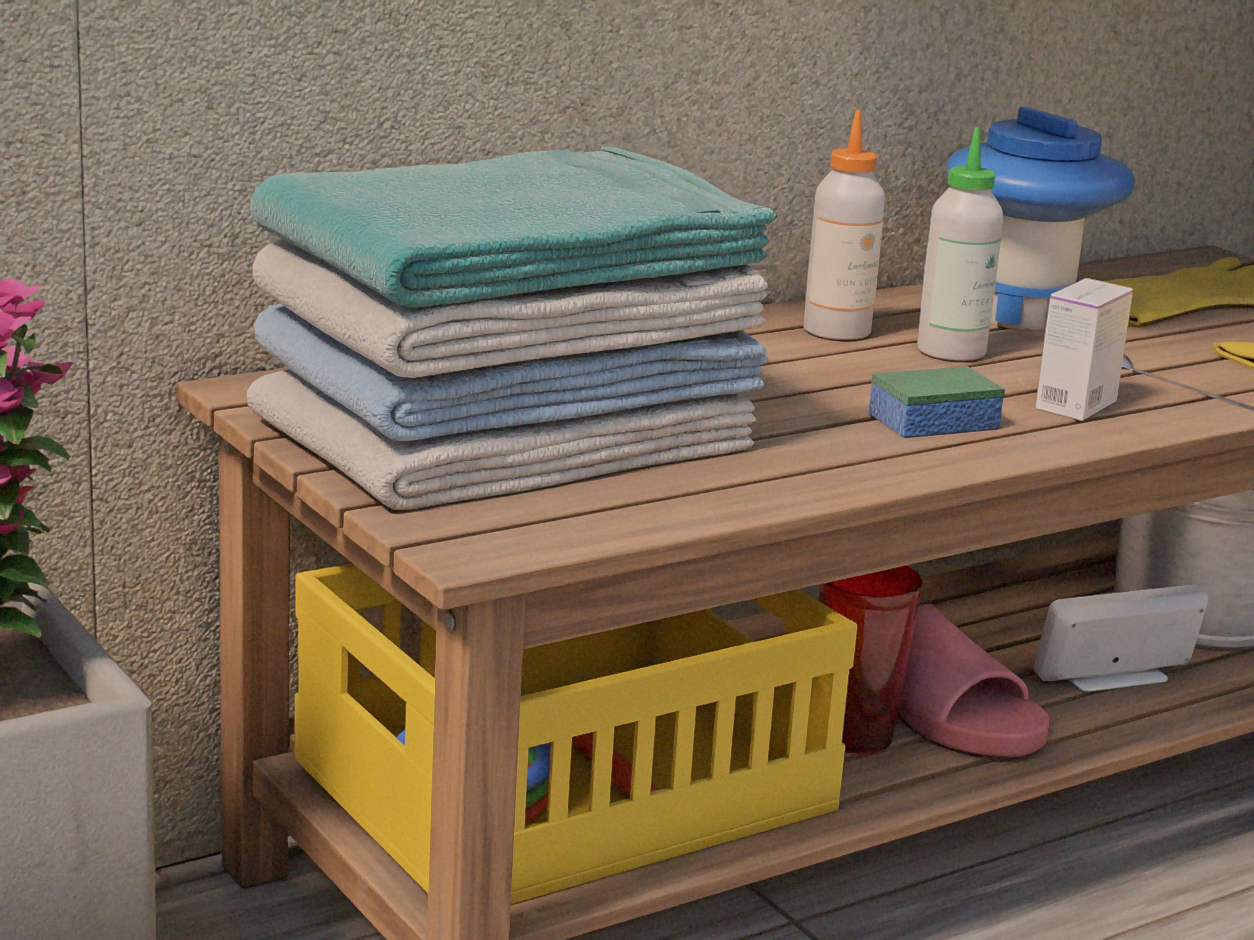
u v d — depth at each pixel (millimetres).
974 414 1769
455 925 1554
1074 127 2001
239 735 1854
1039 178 1970
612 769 1797
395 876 1706
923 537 1694
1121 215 2319
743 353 1657
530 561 1475
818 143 2064
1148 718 2005
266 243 1785
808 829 1781
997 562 2331
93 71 1659
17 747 1502
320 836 1764
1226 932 1935
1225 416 1850
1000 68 2157
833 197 1943
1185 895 1989
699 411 1659
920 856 2026
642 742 1667
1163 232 2363
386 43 1785
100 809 1554
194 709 1895
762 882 1967
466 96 1841
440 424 1541
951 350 1942
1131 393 1894
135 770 1559
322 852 1765
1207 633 2147
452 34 1815
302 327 1623
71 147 1669
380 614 1968
